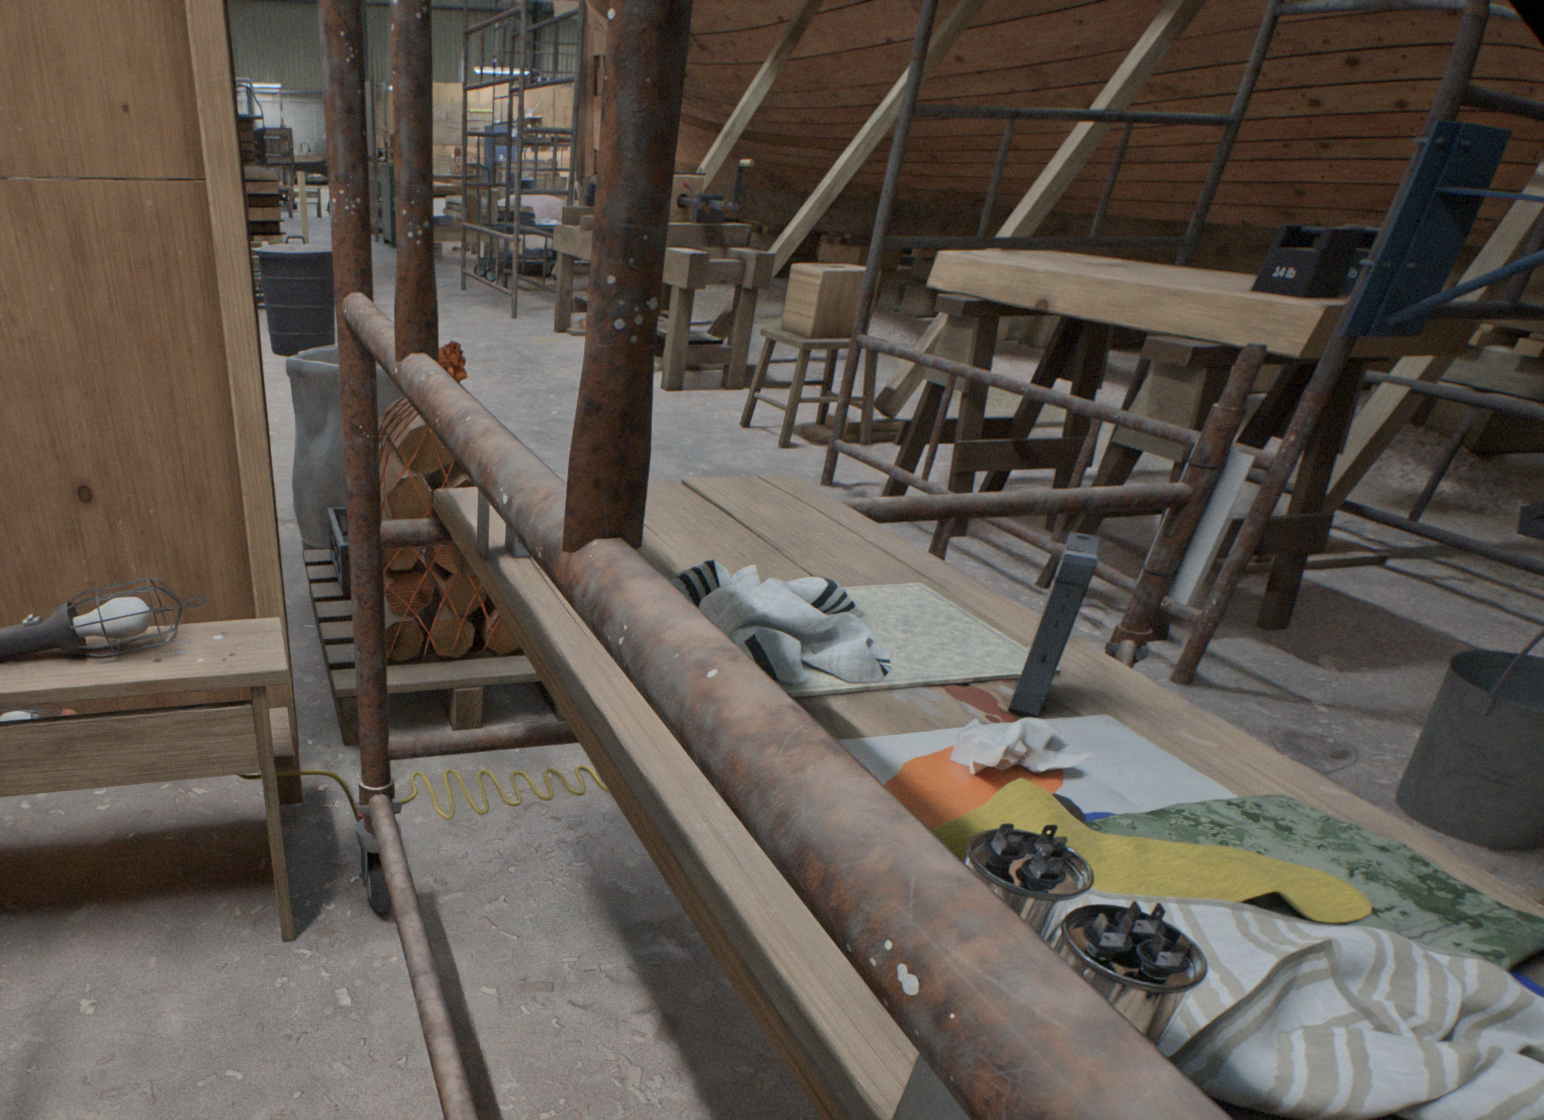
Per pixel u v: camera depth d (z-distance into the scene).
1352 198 4.675
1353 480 2.914
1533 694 1.810
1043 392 2.598
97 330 1.477
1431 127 1.688
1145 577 1.493
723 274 4.782
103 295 1.453
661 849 0.617
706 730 0.283
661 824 0.626
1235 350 2.244
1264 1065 0.450
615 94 0.303
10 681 1.214
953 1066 0.187
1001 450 3.075
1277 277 2.169
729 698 0.280
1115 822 0.624
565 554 0.395
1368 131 4.317
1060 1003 0.177
